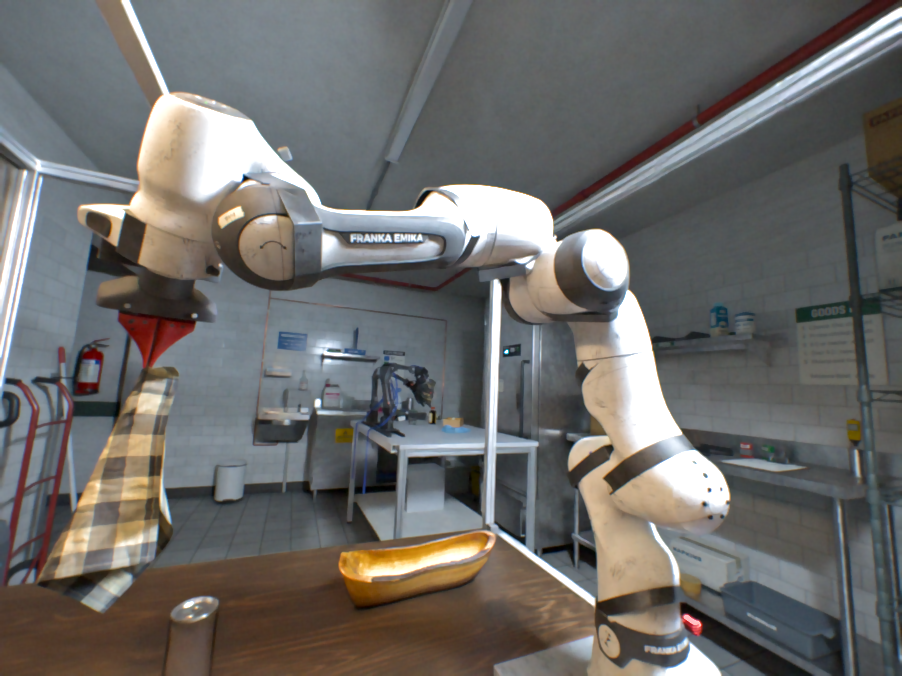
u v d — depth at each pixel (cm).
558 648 65.2
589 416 279.0
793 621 162.0
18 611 70.6
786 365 191.0
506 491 278.5
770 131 173.8
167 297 41.5
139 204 35.9
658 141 174.9
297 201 32.8
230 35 138.3
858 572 160.7
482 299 511.7
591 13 124.0
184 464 358.2
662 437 49.4
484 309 510.2
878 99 152.9
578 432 273.3
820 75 50.8
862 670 134.9
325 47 141.3
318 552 101.0
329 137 193.1
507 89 156.9
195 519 302.8
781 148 185.0
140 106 177.2
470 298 504.2
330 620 72.3
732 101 146.0
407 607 77.8
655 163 74.1
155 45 144.0
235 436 377.6
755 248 209.2
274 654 62.7
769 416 195.8
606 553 53.7
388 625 71.7
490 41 135.7
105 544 41.3
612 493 54.0
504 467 284.0
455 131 184.0
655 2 119.6
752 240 210.9
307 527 297.3
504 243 48.3
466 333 496.6
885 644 116.4
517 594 84.8
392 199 254.2
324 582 86.0
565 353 275.4
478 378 497.6
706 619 198.3
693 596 180.2
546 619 76.0
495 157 203.0
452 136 187.8
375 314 448.6
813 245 185.3
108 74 159.1
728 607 166.2
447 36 128.4
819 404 177.7
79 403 329.5
